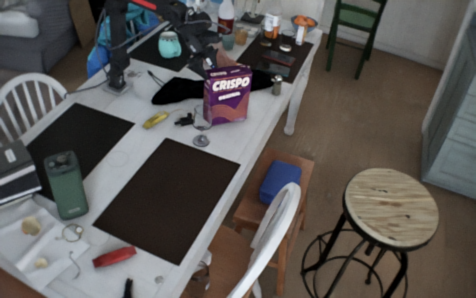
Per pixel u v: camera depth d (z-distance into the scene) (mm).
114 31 1524
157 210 1258
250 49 2069
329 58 3417
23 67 3053
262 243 1384
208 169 1412
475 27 2332
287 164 1815
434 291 1946
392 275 2013
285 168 1795
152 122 1542
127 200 1274
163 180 1353
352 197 1370
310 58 2189
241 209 1686
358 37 3943
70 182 1106
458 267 2066
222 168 1422
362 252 2116
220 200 1316
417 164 2691
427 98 3351
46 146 1414
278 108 1716
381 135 2892
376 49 3930
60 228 1161
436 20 3532
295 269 2010
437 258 2109
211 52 1499
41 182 1286
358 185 1415
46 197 1242
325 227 2227
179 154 1454
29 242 1111
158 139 1504
